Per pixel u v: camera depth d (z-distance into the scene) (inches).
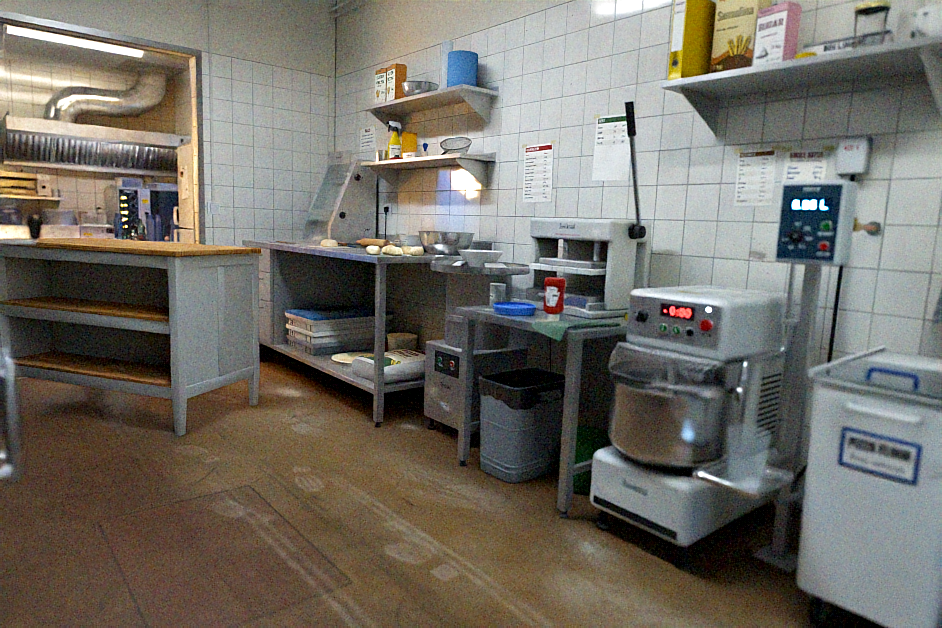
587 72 118.37
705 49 93.80
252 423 128.53
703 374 89.15
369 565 77.35
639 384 91.86
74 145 294.01
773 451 90.60
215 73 171.57
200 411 134.94
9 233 269.40
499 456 104.55
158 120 325.48
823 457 63.78
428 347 126.73
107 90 293.16
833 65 77.14
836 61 75.36
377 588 72.58
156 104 308.07
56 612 65.90
